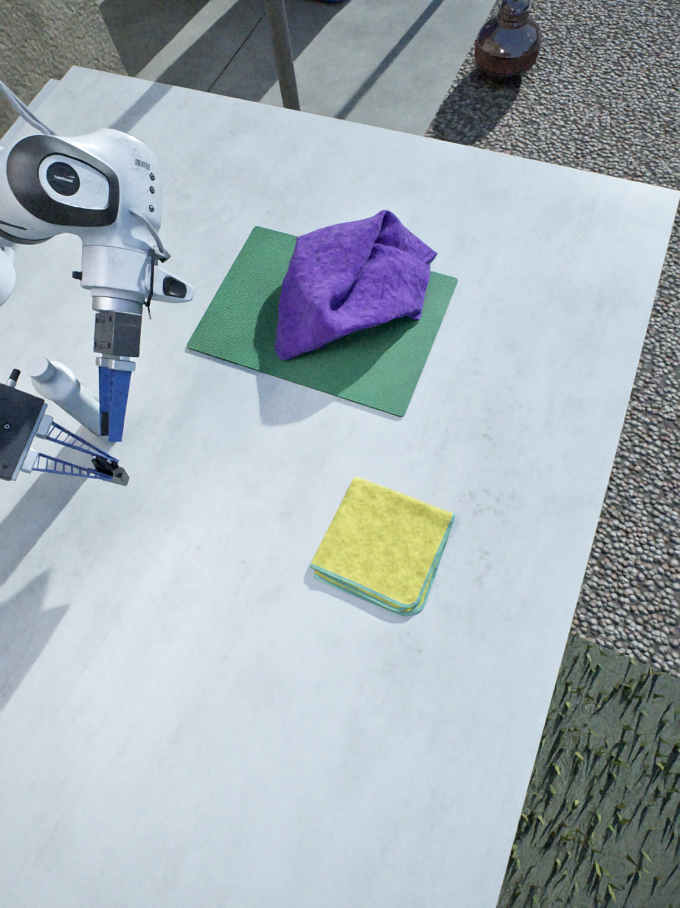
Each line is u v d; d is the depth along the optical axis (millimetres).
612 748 1357
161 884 639
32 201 550
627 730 1368
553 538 743
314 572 756
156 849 653
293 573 758
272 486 806
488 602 721
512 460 788
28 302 973
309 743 680
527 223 937
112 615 759
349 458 811
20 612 772
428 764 660
